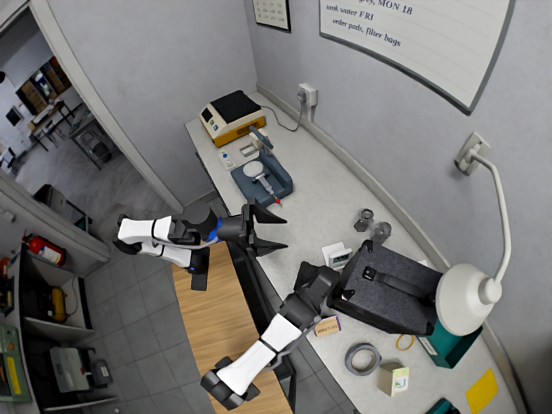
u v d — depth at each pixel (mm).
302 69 856
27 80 2797
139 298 1576
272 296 1514
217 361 680
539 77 128
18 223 885
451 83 335
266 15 771
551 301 196
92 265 1694
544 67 105
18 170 3675
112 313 1505
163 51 875
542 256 237
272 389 608
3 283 701
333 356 585
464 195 463
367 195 877
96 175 2507
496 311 419
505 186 320
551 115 139
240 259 1549
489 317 454
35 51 2433
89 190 2372
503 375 339
